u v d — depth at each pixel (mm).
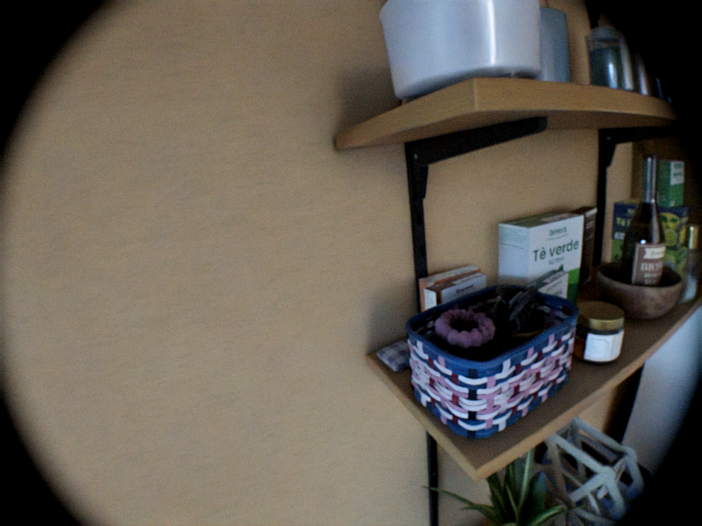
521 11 201
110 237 333
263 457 477
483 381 286
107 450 382
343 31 374
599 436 529
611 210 682
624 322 450
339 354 484
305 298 441
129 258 346
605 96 229
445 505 701
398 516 643
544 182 569
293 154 389
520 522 552
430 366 332
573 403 327
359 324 485
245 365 431
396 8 228
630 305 435
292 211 405
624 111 245
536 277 475
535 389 320
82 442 366
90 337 347
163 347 383
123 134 314
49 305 321
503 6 197
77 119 292
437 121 221
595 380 352
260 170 379
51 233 308
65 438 356
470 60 213
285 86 366
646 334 410
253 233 393
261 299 417
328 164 409
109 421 376
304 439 498
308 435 499
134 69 302
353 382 507
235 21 327
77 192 310
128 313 358
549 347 313
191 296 383
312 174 404
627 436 874
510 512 525
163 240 356
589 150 603
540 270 474
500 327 361
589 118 305
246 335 421
